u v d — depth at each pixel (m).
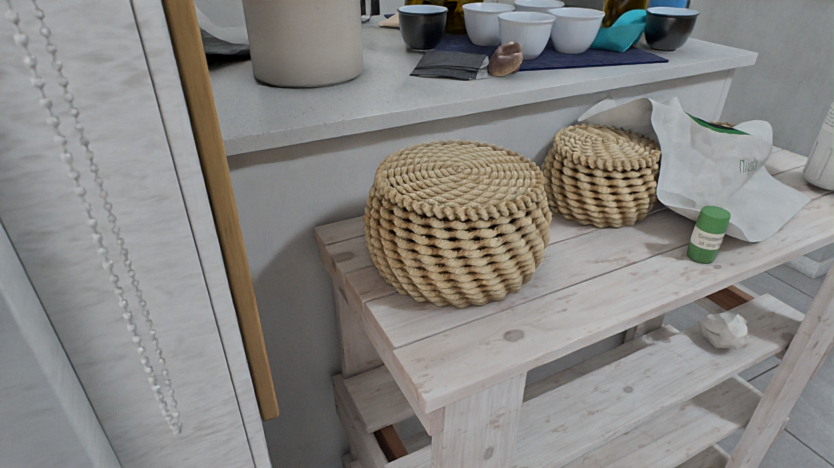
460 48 0.889
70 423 0.258
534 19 0.838
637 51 0.874
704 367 0.791
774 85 1.787
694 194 0.651
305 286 0.707
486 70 0.761
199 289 0.293
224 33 1.011
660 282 0.557
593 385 0.761
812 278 1.818
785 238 0.633
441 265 0.486
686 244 0.624
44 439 0.255
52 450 0.260
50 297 0.258
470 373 0.446
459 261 0.478
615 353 1.090
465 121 0.698
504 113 0.721
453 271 0.481
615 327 0.503
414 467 0.647
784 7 1.702
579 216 0.647
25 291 0.239
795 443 1.252
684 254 0.603
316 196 0.648
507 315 0.511
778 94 1.783
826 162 0.713
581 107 0.783
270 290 0.684
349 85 0.710
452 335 0.486
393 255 0.503
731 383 1.022
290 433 0.833
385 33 1.016
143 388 0.308
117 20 0.216
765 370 1.452
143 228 0.262
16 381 0.235
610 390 0.753
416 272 0.493
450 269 0.482
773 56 1.768
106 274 0.265
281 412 0.801
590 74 0.763
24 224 0.237
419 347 0.473
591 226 0.656
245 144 0.555
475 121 0.705
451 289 0.495
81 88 0.222
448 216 0.466
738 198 0.680
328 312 0.748
